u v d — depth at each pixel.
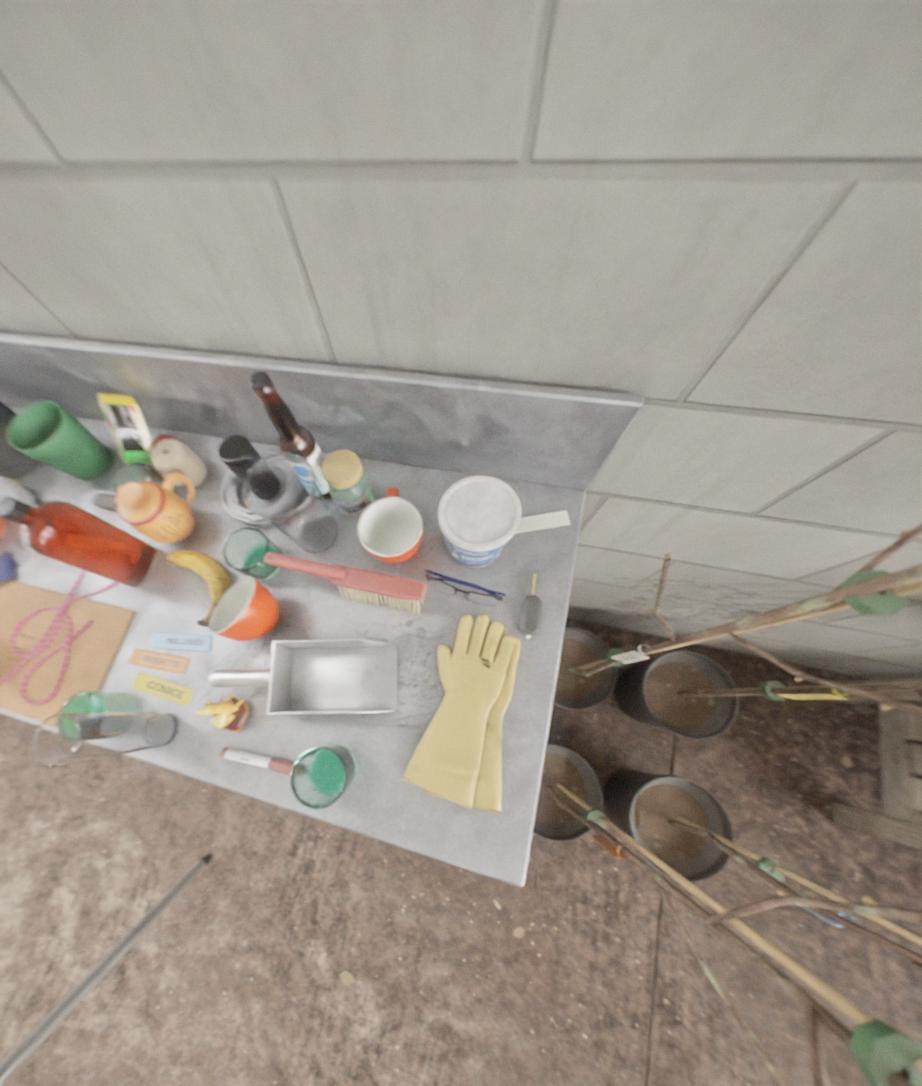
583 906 1.132
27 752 1.479
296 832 1.283
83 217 0.397
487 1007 1.093
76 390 0.674
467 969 1.123
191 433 0.720
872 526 0.549
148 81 0.285
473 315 0.396
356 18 0.235
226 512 0.664
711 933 1.079
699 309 0.340
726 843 0.813
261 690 0.567
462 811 0.490
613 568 0.891
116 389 0.641
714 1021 1.027
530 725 0.509
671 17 0.209
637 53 0.223
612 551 0.813
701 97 0.232
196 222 0.374
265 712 0.557
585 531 0.760
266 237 0.372
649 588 0.951
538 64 0.235
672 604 1.014
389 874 1.216
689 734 1.031
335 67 0.256
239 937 1.217
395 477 0.642
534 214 0.305
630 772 1.156
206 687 0.579
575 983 1.084
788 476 0.498
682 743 1.219
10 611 0.656
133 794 1.384
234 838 1.301
